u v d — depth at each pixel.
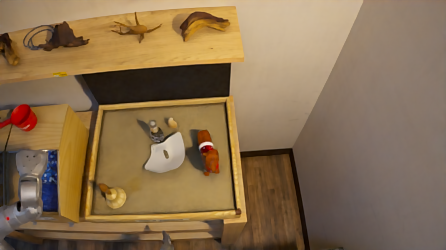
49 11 0.828
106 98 1.157
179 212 0.994
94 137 1.107
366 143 0.980
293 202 1.874
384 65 0.830
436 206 0.608
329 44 1.096
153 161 1.081
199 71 1.066
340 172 1.212
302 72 1.248
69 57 0.790
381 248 0.863
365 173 0.991
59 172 0.908
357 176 1.054
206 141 1.054
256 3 0.906
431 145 0.634
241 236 1.758
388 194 0.838
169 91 1.158
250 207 1.855
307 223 1.679
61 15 0.852
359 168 1.038
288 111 1.536
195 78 1.100
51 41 0.828
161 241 1.729
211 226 1.351
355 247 1.056
